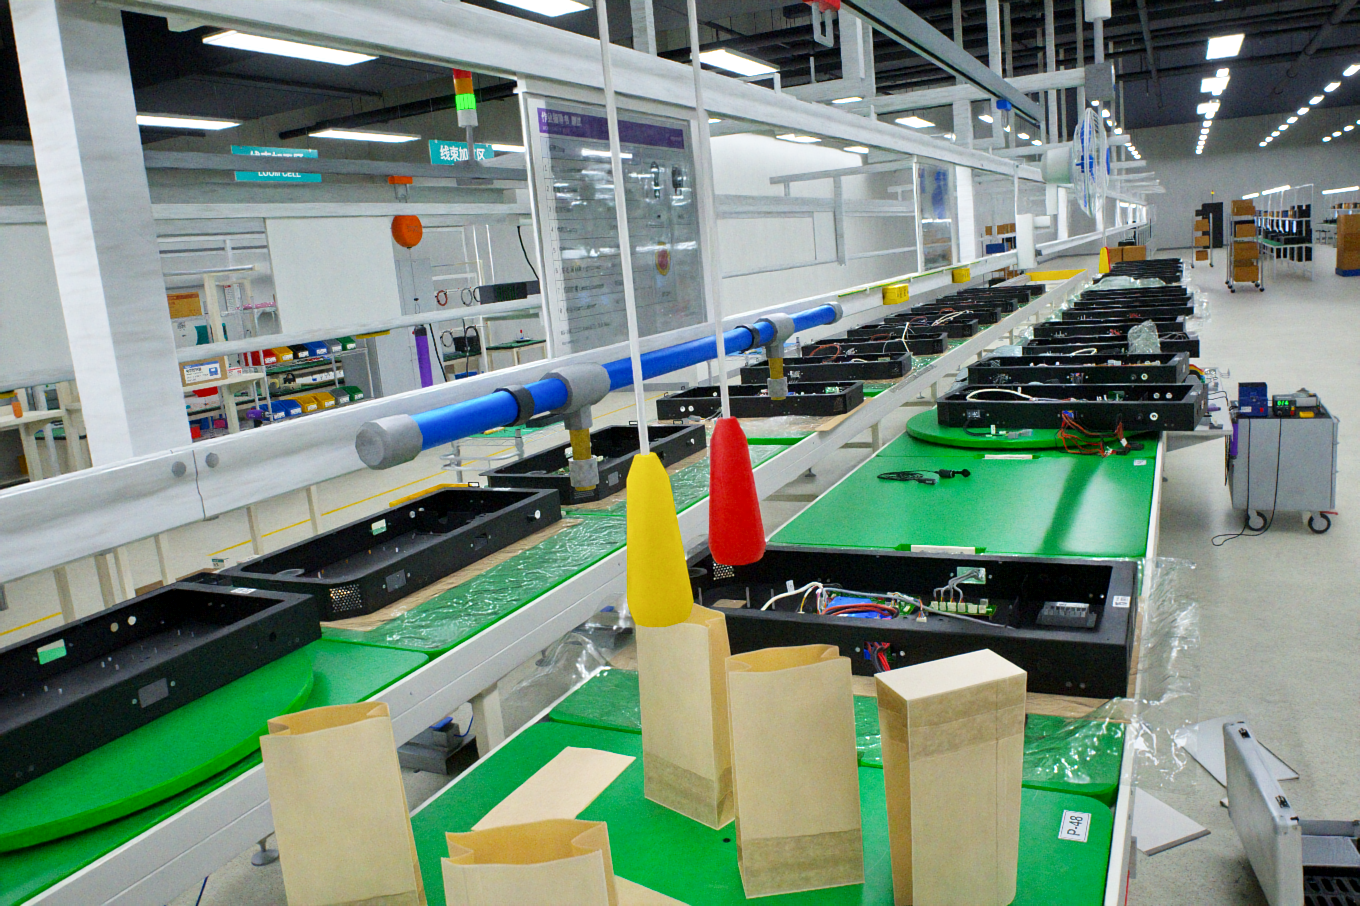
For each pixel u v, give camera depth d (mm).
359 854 1181
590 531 3059
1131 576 1945
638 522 376
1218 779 2810
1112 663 1650
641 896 1270
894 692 1121
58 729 1674
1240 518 5200
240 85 8099
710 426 4694
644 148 1032
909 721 1096
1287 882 2024
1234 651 3643
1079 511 2782
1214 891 2354
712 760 1390
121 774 1634
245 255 11788
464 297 13381
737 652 1961
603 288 962
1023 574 2136
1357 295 16515
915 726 1099
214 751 1693
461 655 2216
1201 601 4146
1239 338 12355
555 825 922
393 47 692
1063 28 11640
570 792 1539
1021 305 10152
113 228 531
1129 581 1919
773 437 4296
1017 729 1143
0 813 1530
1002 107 2184
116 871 1481
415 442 645
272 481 599
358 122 11652
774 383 1245
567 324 906
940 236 2277
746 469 443
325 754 1154
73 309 540
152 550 6704
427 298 9720
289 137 12172
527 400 757
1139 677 1756
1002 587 2161
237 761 1714
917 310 9738
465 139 12861
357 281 2297
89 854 1473
